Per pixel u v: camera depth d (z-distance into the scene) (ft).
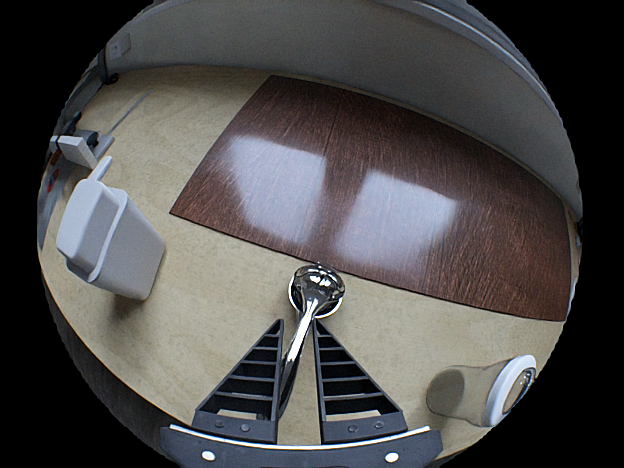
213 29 1.201
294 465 0.193
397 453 0.199
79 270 0.435
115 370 0.572
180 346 0.673
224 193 0.941
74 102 1.974
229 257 0.833
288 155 1.052
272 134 1.108
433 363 0.702
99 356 0.577
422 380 0.673
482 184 1.096
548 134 0.964
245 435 0.251
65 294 0.649
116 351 0.613
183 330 0.700
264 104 1.216
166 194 0.929
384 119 1.235
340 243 0.882
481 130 1.316
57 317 2.378
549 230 1.022
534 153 1.192
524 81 0.792
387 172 1.054
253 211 0.914
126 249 0.567
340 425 0.280
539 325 0.747
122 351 0.619
